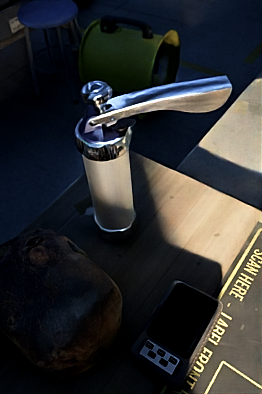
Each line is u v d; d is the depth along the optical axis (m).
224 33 2.501
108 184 0.430
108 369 0.414
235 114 0.771
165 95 0.368
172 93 0.369
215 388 0.394
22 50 2.492
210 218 0.541
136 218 0.520
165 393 0.393
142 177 0.601
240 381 0.397
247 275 0.477
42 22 1.734
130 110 0.371
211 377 0.401
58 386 0.405
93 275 0.390
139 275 0.487
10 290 0.382
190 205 0.559
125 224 0.501
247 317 0.442
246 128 0.741
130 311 0.456
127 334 0.438
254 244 0.506
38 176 1.720
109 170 0.412
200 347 0.395
